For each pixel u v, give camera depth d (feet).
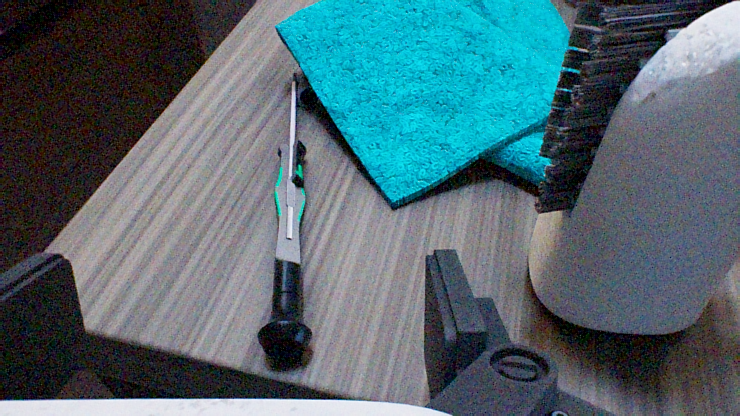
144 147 0.758
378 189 0.693
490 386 0.258
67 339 0.416
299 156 0.697
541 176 0.659
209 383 0.574
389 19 0.766
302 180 0.671
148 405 0.214
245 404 0.214
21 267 0.387
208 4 3.450
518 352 0.290
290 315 0.514
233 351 0.537
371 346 0.538
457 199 0.678
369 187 0.696
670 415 0.487
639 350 0.531
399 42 0.752
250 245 0.631
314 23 0.780
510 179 0.702
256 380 0.531
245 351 0.537
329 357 0.531
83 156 5.306
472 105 0.695
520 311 0.564
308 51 0.770
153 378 0.611
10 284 0.361
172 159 0.740
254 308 0.571
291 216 0.629
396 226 0.648
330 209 0.670
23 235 4.604
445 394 0.252
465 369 0.271
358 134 0.719
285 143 0.759
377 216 0.660
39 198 4.910
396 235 0.639
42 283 0.386
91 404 0.216
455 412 0.240
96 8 7.469
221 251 0.626
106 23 7.169
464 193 0.685
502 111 0.685
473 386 0.258
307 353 0.534
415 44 0.744
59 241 0.640
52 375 0.396
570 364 0.522
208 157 0.741
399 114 0.715
